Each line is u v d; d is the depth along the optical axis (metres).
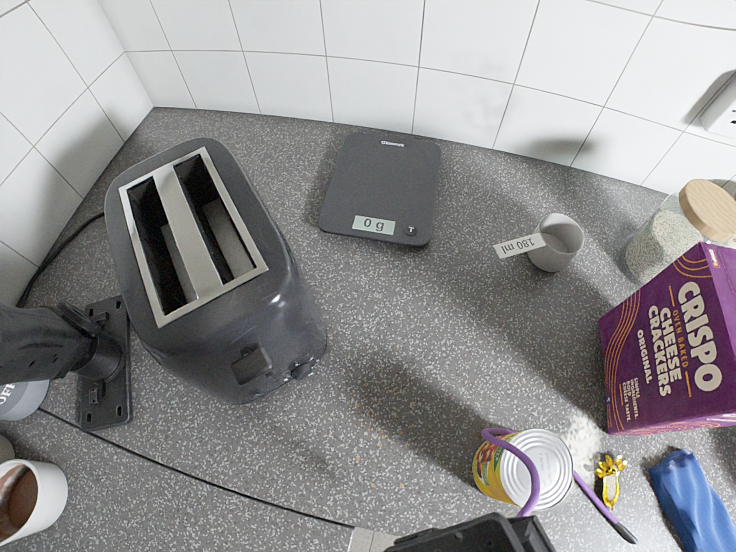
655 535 0.342
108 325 0.474
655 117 0.471
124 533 0.359
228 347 0.295
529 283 0.506
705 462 0.375
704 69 0.387
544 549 0.148
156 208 0.397
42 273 0.529
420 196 0.559
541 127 0.561
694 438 0.390
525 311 0.486
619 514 0.356
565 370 0.445
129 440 0.411
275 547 0.358
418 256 0.530
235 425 0.423
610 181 0.599
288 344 0.349
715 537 0.320
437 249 0.535
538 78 0.488
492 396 0.434
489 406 0.428
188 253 0.315
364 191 0.565
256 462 0.403
